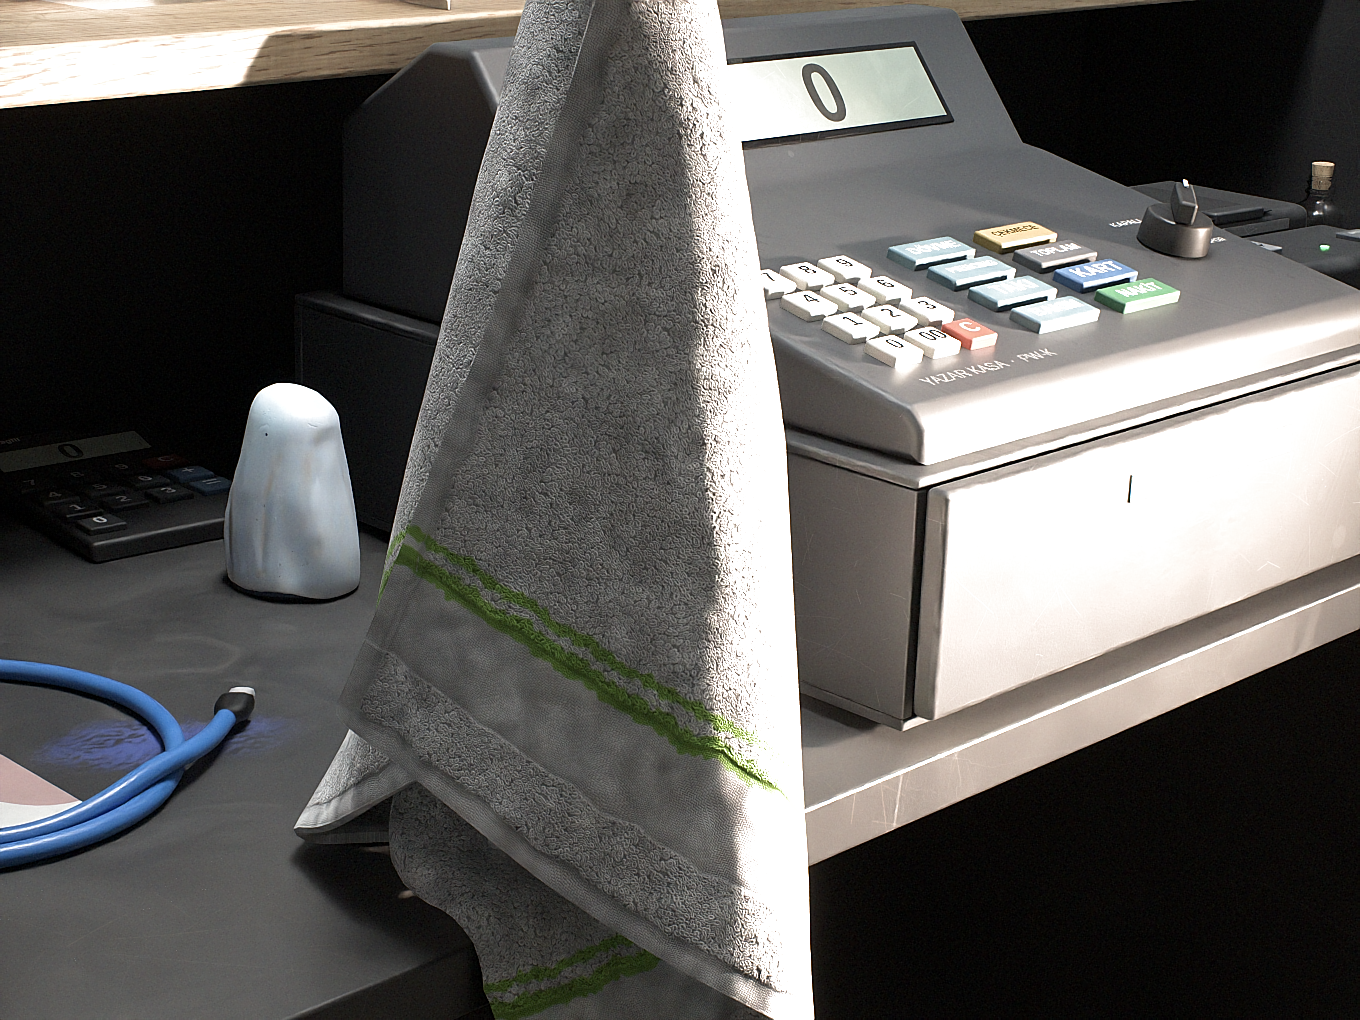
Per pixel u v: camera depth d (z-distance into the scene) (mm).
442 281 1113
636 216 711
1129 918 1453
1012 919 1519
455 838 815
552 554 730
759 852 739
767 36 1194
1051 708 994
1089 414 1005
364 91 1375
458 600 744
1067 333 1033
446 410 745
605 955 808
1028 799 1491
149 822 864
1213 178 1781
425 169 1106
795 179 1155
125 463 1225
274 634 1043
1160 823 1423
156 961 768
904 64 1247
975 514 926
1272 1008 1392
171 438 1318
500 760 745
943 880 1554
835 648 965
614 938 813
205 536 1155
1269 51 1729
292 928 792
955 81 1268
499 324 723
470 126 1079
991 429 959
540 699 737
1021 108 1803
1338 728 1325
